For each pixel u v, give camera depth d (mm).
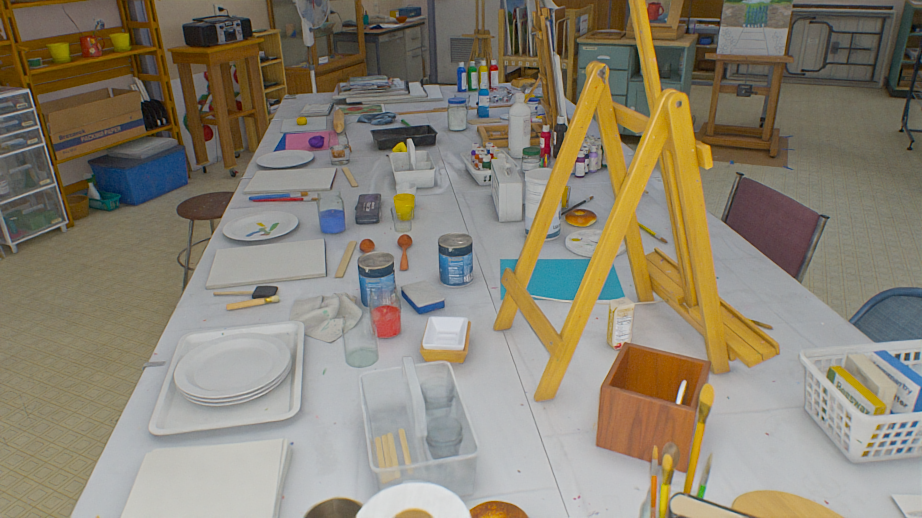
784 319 1508
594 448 1148
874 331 1563
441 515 665
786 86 7099
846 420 1079
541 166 2336
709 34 7529
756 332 1292
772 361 1363
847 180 4423
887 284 3126
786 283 1659
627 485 1068
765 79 7326
